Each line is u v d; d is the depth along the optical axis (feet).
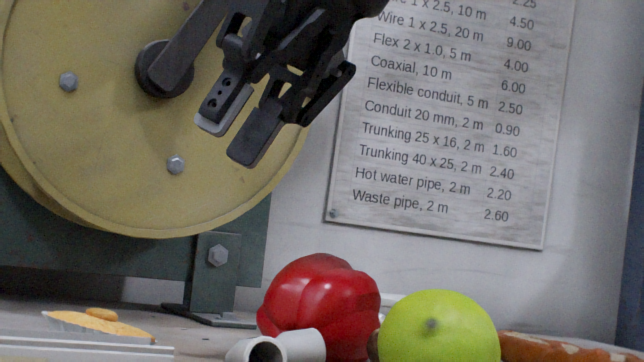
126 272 3.802
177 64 3.385
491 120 4.647
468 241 4.642
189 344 3.187
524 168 4.704
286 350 2.767
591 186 4.829
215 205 3.502
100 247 3.770
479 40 4.619
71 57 3.344
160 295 4.222
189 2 3.458
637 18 4.883
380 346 2.493
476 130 4.626
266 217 3.960
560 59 4.747
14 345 2.240
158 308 4.062
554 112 4.745
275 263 4.368
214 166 3.497
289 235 4.384
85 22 3.355
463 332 2.429
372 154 4.476
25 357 2.243
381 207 4.495
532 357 3.341
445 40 4.569
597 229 4.845
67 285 4.107
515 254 4.716
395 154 4.509
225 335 3.489
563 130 4.776
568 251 4.800
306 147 4.398
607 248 4.864
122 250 3.795
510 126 4.677
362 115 4.458
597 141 4.833
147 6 3.415
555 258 4.780
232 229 3.920
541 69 4.719
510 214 4.688
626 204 4.890
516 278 4.720
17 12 3.290
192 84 3.468
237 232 3.926
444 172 4.583
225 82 2.802
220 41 2.767
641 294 4.688
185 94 3.461
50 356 2.262
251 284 3.948
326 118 4.422
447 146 4.584
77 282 4.119
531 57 4.701
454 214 4.603
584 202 4.820
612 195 4.865
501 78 4.658
